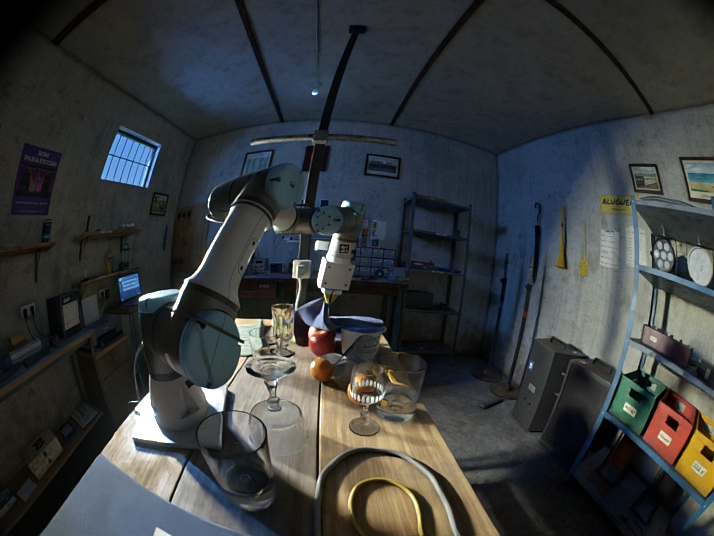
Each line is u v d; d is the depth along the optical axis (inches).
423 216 100.04
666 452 13.25
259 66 29.39
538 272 81.19
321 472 11.68
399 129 85.80
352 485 11.41
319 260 98.59
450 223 102.61
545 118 45.39
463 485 11.61
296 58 30.67
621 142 23.88
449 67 35.61
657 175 16.36
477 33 15.92
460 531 8.50
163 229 70.00
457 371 101.92
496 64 27.16
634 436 23.09
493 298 112.59
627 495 21.89
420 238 102.64
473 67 32.42
